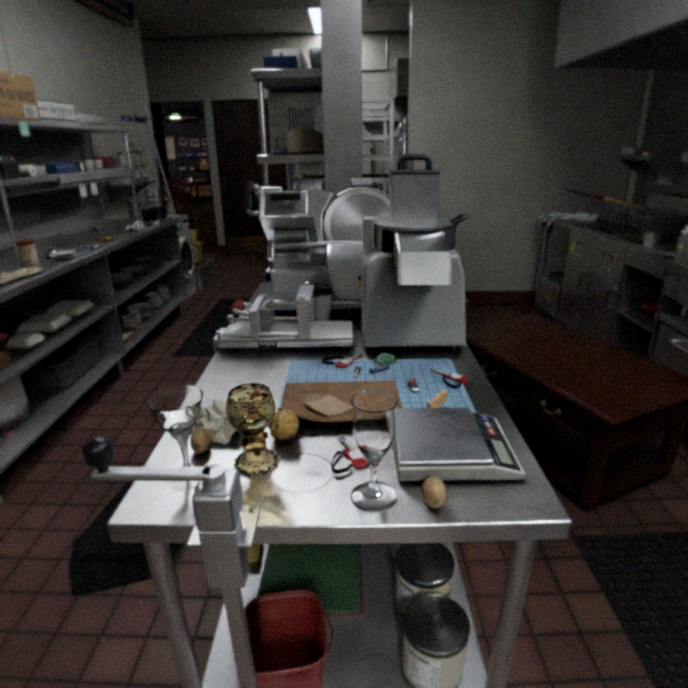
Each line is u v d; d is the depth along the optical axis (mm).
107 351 3268
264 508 797
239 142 6537
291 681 1019
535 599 1630
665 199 3290
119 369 3313
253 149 6573
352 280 1649
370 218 1330
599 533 1906
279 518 775
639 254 2723
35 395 2718
